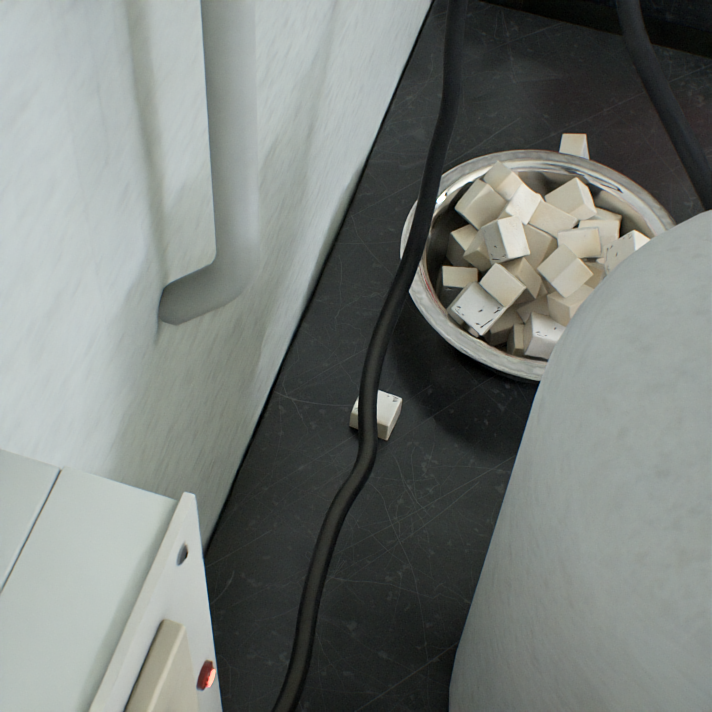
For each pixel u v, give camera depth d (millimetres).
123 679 307
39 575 316
